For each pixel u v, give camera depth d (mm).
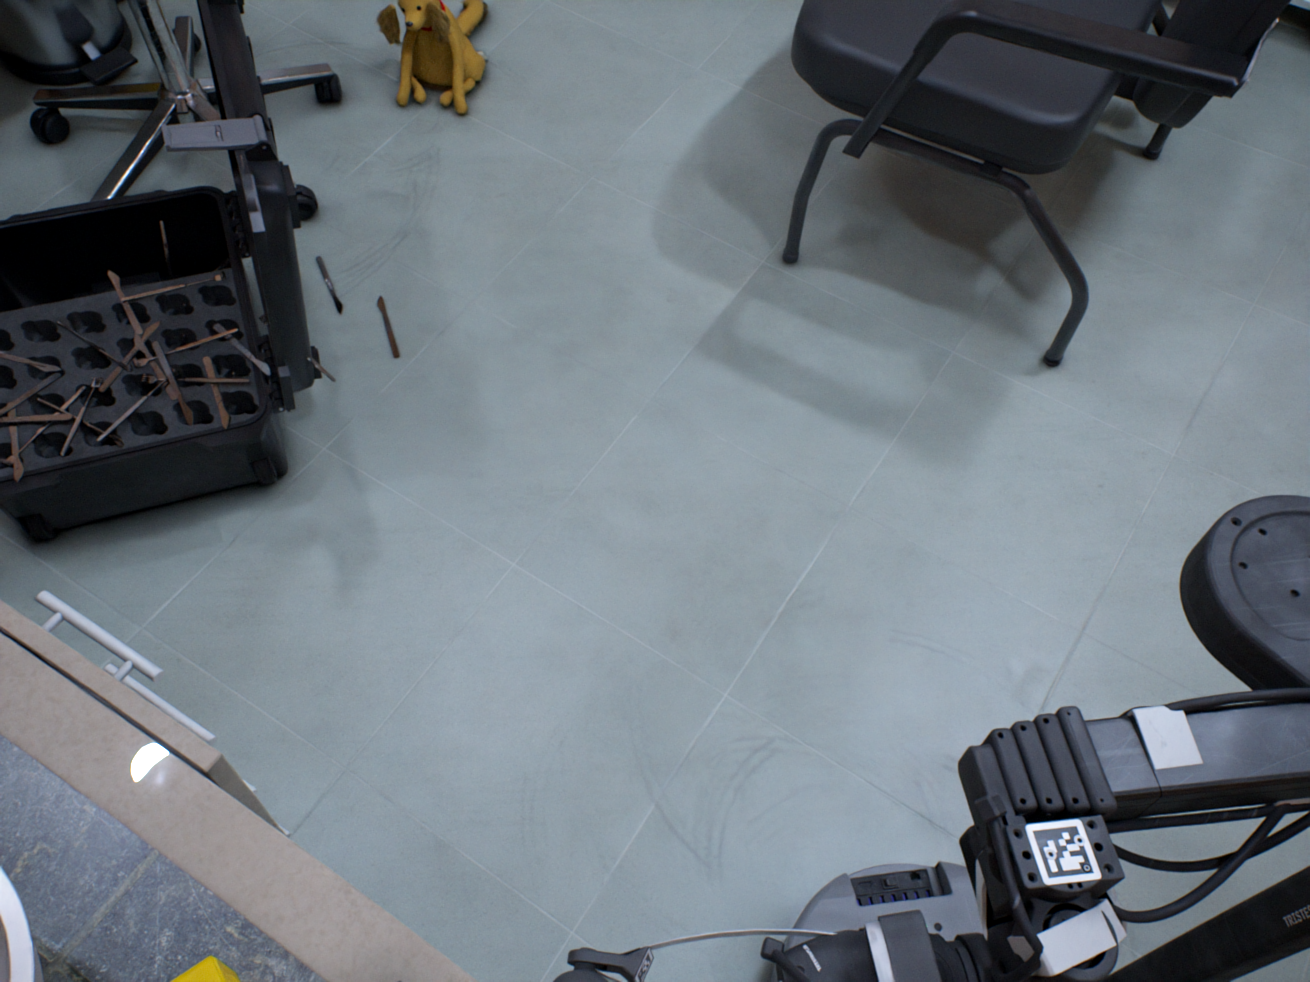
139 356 1900
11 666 968
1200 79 1543
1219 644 728
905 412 2060
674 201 2333
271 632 1805
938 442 2026
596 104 2482
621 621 1826
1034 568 1895
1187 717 673
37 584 1843
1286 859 1659
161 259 2122
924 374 2107
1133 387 2099
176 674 1766
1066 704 1770
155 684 1757
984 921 683
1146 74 1570
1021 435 2038
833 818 1667
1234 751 663
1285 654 697
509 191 2337
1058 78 1829
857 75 1873
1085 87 1824
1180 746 662
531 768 1696
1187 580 753
